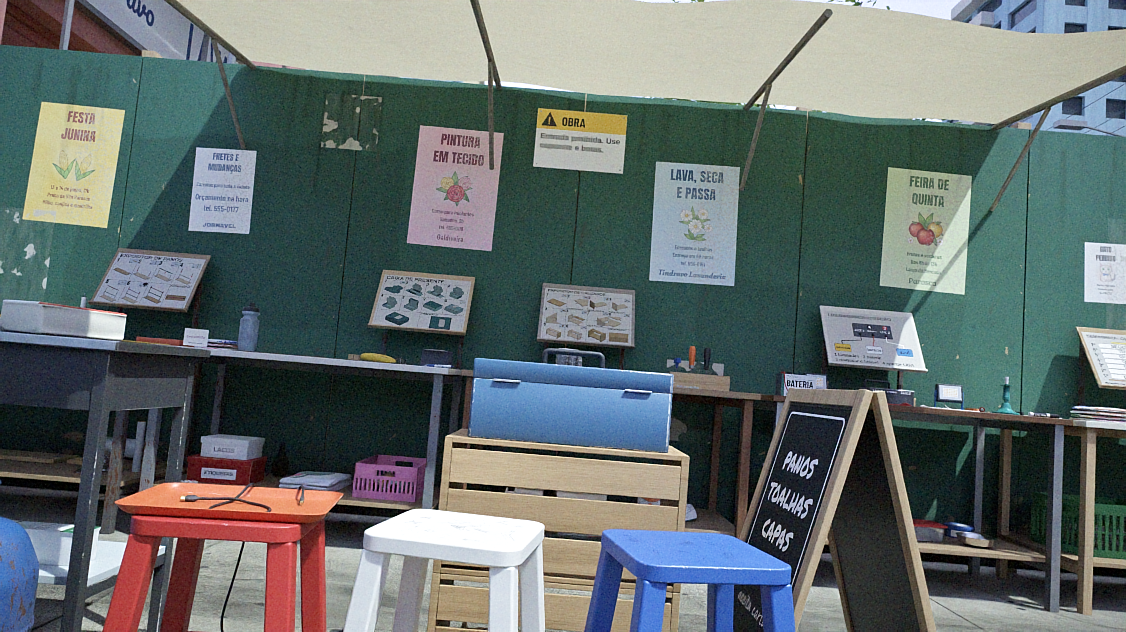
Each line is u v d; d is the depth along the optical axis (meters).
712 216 3.664
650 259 3.645
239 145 3.678
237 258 3.633
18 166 3.663
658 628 1.227
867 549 1.710
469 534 1.350
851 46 2.862
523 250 3.645
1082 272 3.654
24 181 3.657
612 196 3.670
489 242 3.647
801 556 1.530
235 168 3.668
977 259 3.656
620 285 3.635
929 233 3.665
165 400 1.799
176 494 1.484
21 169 3.662
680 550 1.361
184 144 3.677
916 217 3.671
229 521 1.295
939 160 3.695
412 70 3.568
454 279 3.569
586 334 3.422
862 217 3.669
